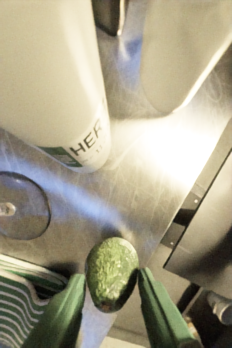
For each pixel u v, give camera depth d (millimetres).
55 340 55
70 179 150
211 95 146
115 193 161
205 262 370
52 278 165
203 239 347
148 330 82
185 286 1369
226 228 348
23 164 140
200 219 329
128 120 142
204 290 1157
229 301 995
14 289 154
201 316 1247
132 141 148
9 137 132
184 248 347
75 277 98
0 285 151
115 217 170
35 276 159
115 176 156
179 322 63
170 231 1148
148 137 149
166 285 1330
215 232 347
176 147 156
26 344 52
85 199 158
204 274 382
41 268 171
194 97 144
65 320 64
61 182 150
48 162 142
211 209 326
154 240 187
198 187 1083
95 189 157
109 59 125
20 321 162
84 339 222
